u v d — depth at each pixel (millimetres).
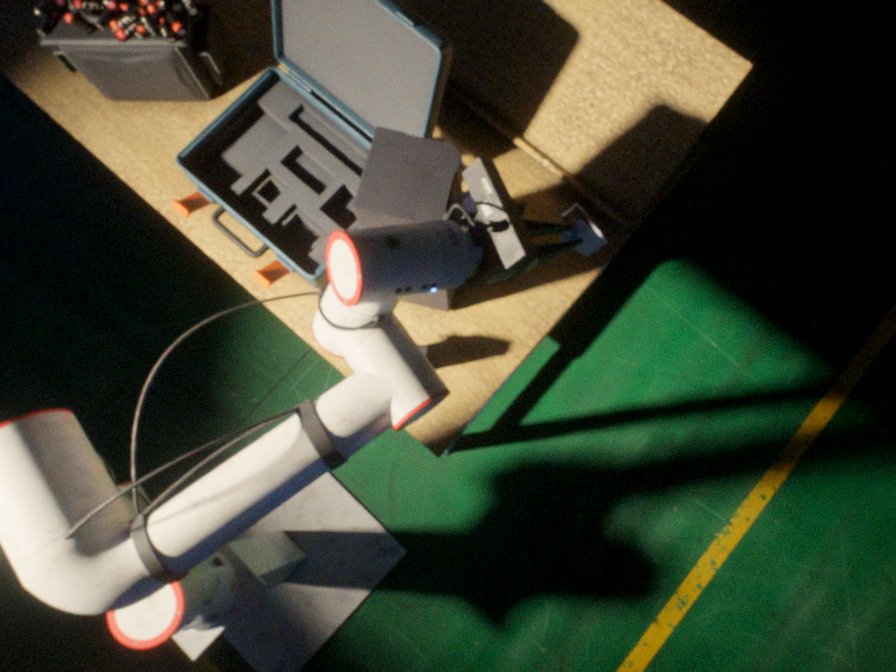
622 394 1941
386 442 1913
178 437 1919
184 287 2023
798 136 2129
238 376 1959
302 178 1204
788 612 1804
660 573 1828
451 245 709
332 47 1106
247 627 1790
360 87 1126
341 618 1793
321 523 1850
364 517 1853
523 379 1953
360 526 1848
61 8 1107
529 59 1128
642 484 1882
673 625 1797
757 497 1873
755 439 1910
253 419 1930
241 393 1947
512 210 695
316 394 1946
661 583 1822
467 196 1108
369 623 1802
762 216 2067
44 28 1088
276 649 1777
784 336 1979
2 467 693
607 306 2003
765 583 1821
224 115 1191
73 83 1279
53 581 673
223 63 1226
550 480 1886
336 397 730
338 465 737
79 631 1802
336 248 683
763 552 1840
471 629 1797
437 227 714
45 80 1280
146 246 2054
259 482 706
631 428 1919
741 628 1796
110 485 746
